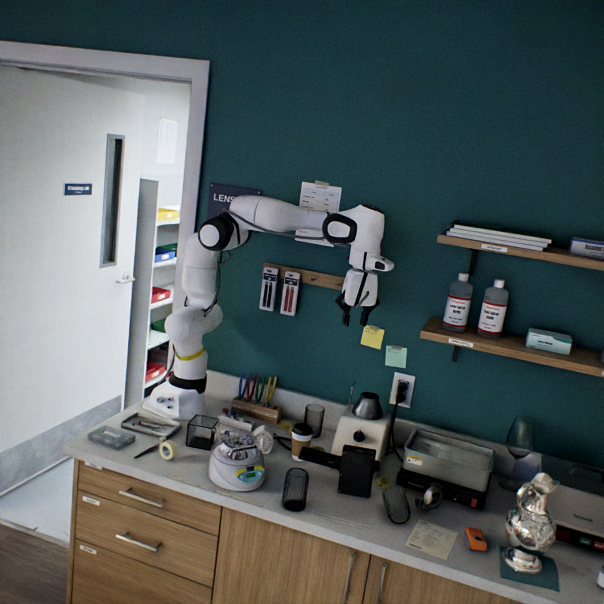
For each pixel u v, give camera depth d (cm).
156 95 384.1
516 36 182.8
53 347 322.6
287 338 222.8
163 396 215.2
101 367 363.3
